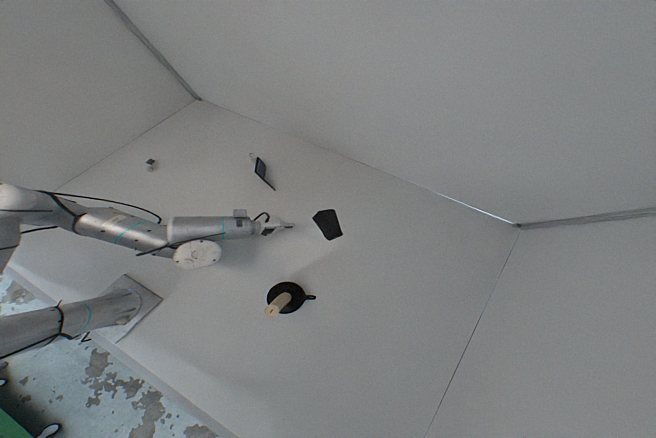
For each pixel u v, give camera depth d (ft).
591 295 1.367
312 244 2.293
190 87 2.998
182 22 1.796
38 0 1.688
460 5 0.893
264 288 2.107
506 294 1.931
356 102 1.730
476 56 1.039
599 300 1.313
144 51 2.396
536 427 1.159
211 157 2.775
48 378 4.079
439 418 1.658
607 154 1.190
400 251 2.262
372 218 2.420
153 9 1.811
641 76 0.842
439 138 1.678
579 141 1.194
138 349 1.894
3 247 1.121
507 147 1.458
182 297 2.072
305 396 1.758
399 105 1.551
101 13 1.980
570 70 0.925
